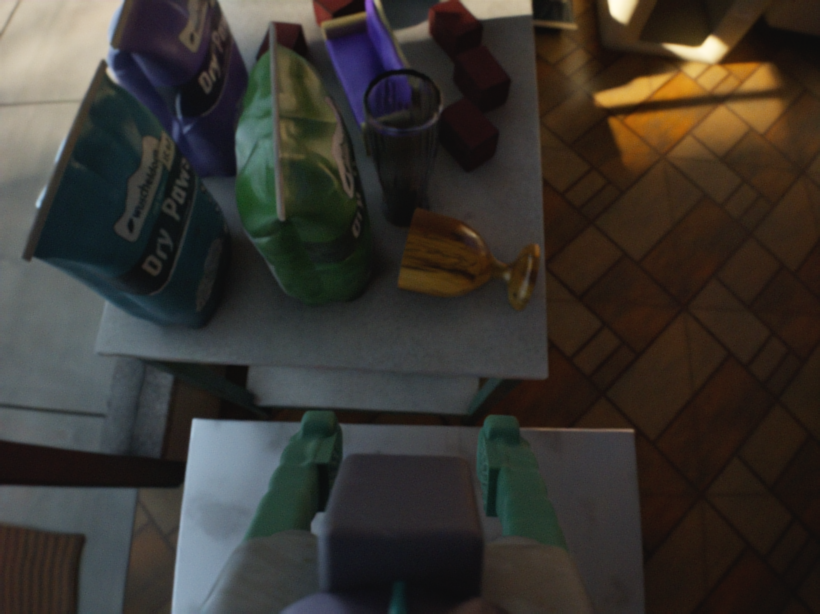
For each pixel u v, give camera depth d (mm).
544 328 629
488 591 105
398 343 622
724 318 1376
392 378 1154
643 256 1432
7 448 612
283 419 1281
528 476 186
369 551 90
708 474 1245
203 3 523
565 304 1384
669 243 1446
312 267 519
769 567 1171
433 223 565
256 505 564
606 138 1557
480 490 571
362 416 1285
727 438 1273
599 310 1380
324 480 192
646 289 1400
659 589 1160
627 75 1640
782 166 1540
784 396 1308
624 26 1561
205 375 871
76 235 395
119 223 423
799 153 1559
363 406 1134
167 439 987
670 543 1194
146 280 475
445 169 699
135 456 961
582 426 1282
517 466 196
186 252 521
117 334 622
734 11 1428
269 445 584
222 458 579
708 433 1277
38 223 372
